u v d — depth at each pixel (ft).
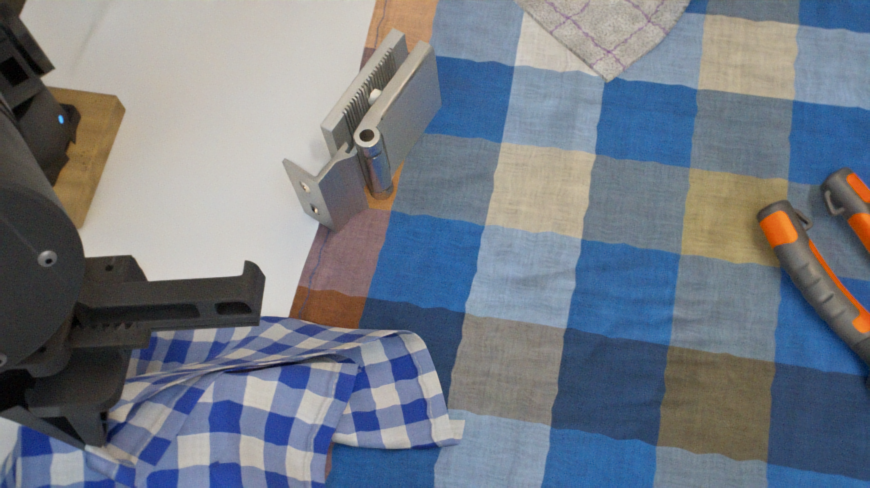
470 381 1.842
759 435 1.765
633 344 1.849
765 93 2.043
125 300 1.092
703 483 1.740
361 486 1.777
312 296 1.931
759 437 1.764
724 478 1.741
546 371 1.839
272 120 2.101
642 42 2.095
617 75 2.083
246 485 1.423
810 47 2.082
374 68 1.875
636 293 1.889
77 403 1.089
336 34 2.179
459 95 2.092
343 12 2.202
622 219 1.953
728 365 1.821
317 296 1.930
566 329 1.869
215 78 2.154
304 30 2.189
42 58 1.738
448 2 2.190
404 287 1.925
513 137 2.043
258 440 1.478
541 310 1.885
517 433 1.794
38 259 0.745
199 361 1.875
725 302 1.870
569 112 2.051
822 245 1.902
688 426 1.782
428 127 2.065
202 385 1.457
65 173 2.014
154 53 2.191
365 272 1.944
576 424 1.796
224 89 2.141
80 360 1.121
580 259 1.924
